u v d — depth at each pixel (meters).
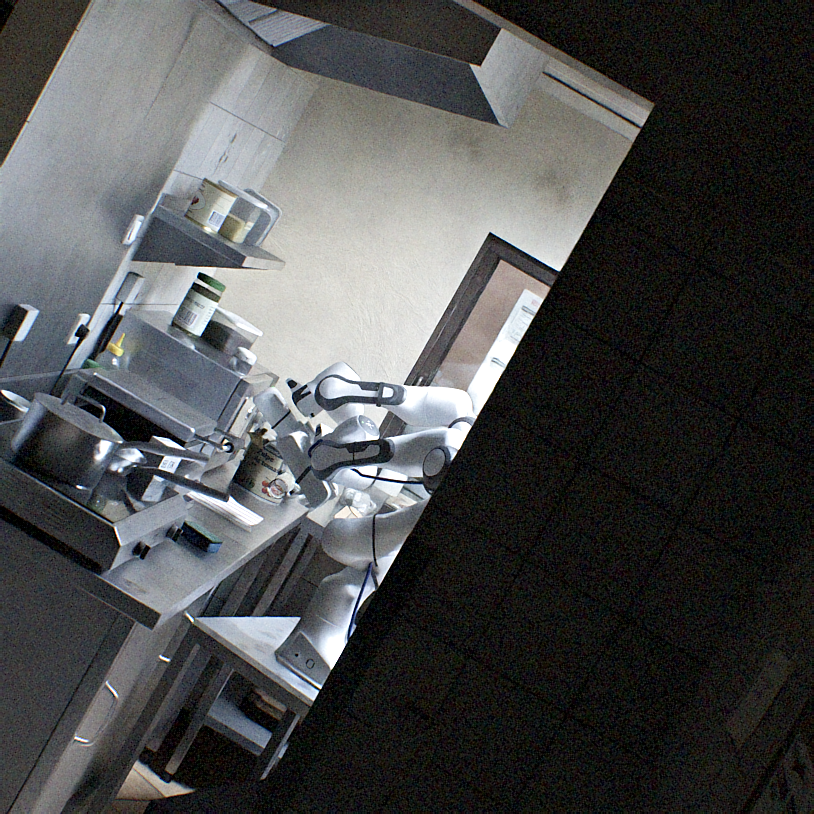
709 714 2.341
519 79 4.519
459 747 2.595
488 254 6.299
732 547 2.549
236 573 6.380
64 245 4.477
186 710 6.353
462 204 6.257
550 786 2.586
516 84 4.516
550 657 2.578
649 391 2.549
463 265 6.266
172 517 4.289
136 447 4.031
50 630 3.850
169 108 4.698
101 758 4.805
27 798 3.868
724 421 2.542
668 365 2.545
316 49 5.011
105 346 5.433
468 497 2.578
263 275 6.328
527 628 2.579
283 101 5.913
